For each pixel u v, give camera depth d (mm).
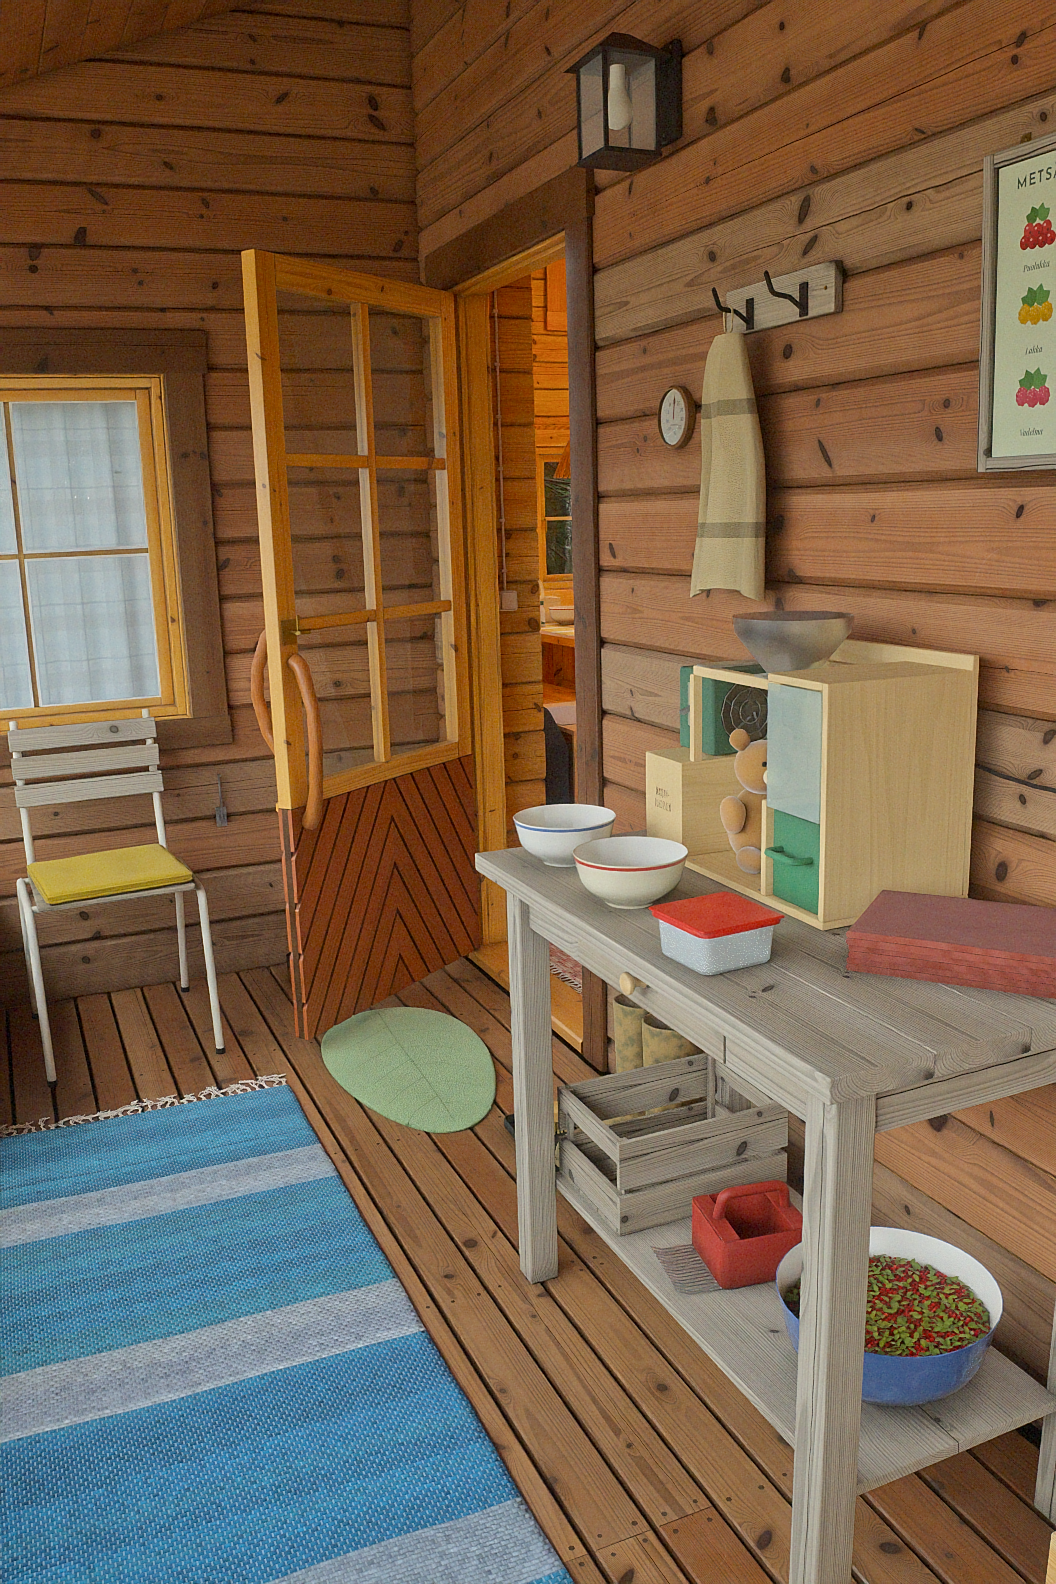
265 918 3917
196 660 3661
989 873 1818
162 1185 2620
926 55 1728
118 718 3626
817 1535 1443
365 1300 2212
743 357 2131
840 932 1694
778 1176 2161
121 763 3504
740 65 2136
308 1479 1784
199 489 3574
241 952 3900
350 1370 2024
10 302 3305
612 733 2897
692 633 2517
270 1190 2593
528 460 3978
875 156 1874
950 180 1721
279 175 3512
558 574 8103
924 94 1743
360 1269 2306
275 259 2894
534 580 4071
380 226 3654
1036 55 1551
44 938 3649
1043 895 1724
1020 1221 1831
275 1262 2334
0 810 3534
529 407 3946
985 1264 1912
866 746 1673
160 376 3489
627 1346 2076
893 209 1834
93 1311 2190
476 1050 3254
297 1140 2804
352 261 3641
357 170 3596
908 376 1863
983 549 1755
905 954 1513
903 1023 1388
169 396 3492
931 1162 2009
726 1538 1663
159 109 3352
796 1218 1928
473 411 3631
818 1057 1309
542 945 2132
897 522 1915
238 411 3593
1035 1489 1721
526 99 2926
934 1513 1688
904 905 1631
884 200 1850
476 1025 3440
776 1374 1699
